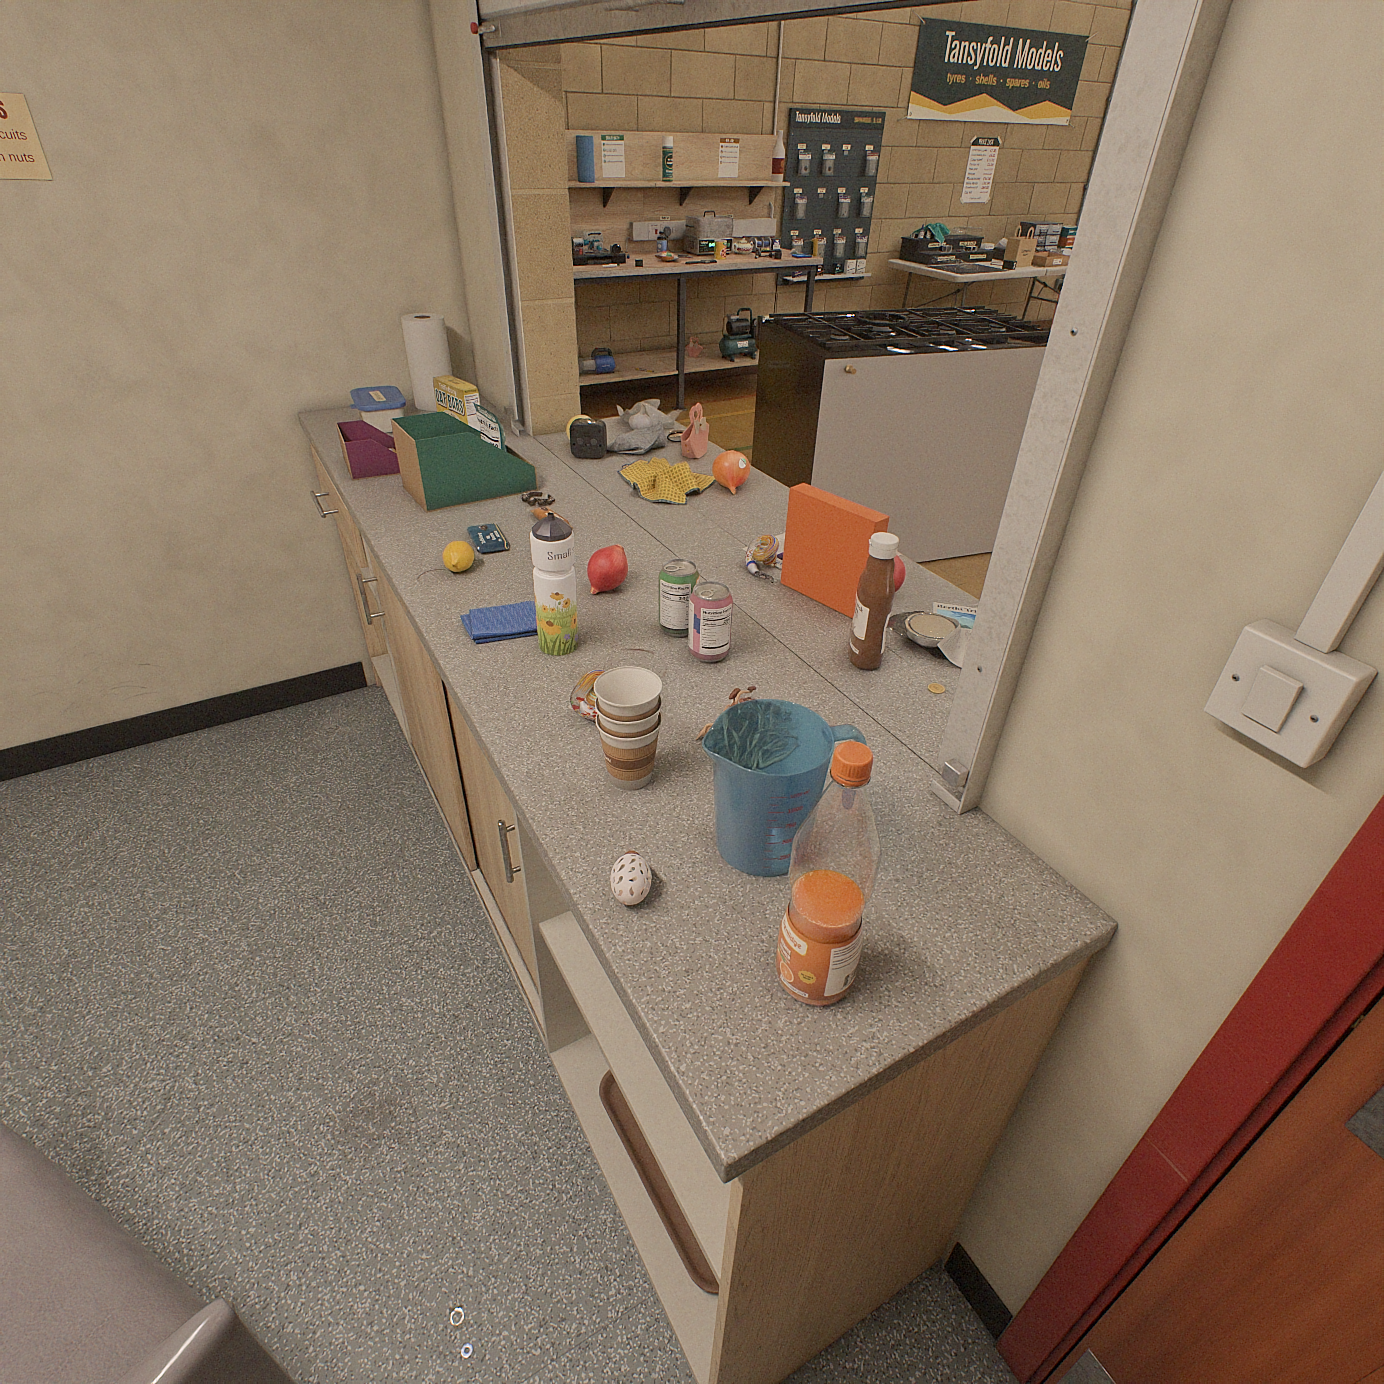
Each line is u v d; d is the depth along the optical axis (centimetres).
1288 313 58.4
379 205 204.2
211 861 207.2
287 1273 135.2
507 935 177.5
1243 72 56.8
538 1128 155.6
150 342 195.1
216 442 212.9
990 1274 127.7
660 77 478.9
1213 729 71.7
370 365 222.0
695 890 88.4
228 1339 71.9
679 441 207.5
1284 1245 80.7
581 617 135.1
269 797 226.8
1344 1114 71.7
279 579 239.1
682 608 127.0
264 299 202.2
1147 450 70.0
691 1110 69.6
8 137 166.1
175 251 188.8
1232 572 66.6
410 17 188.5
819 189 563.0
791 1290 100.1
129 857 207.4
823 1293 109.5
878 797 101.5
